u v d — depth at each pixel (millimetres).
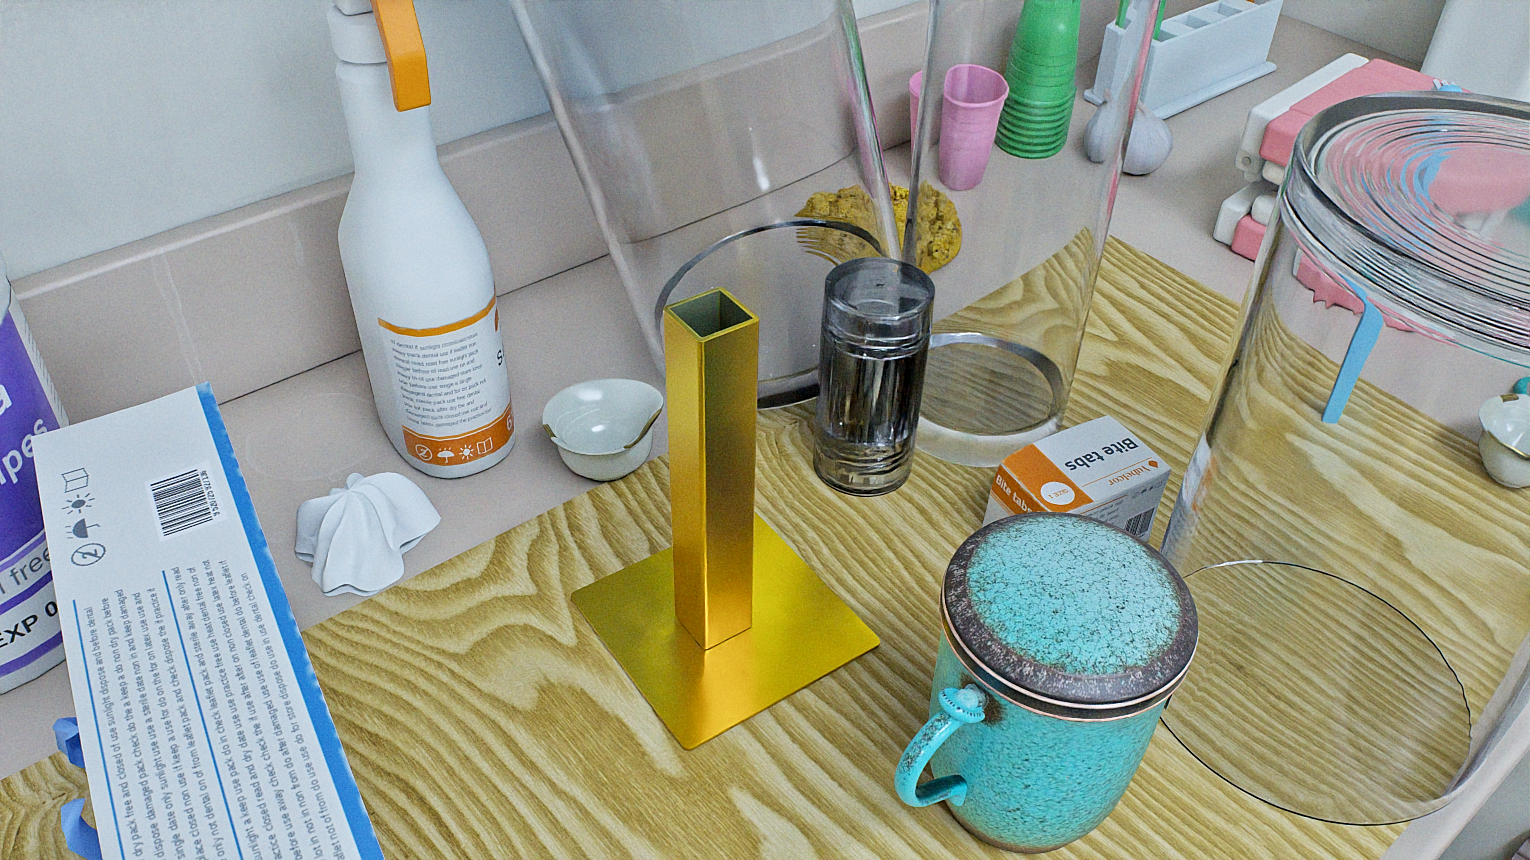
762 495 588
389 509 543
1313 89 753
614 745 475
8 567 458
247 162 593
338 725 479
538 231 709
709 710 485
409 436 580
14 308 447
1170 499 592
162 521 395
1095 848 444
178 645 354
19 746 467
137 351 587
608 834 445
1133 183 846
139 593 370
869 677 504
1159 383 665
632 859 437
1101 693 356
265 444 611
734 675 499
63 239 554
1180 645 369
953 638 379
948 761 415
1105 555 391
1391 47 1048
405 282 520
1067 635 365
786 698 495
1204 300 730
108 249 571
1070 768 382
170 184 574
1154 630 369
